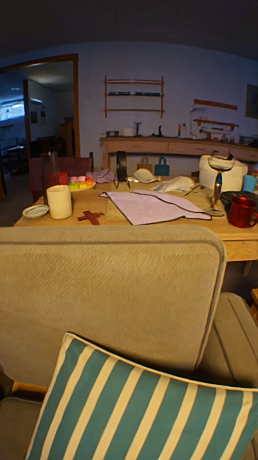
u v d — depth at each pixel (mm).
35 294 362
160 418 236
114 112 2670
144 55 2265
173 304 369
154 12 1364
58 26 1567
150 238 357
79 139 2827
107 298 356
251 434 198
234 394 250
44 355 414
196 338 409
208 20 1377
